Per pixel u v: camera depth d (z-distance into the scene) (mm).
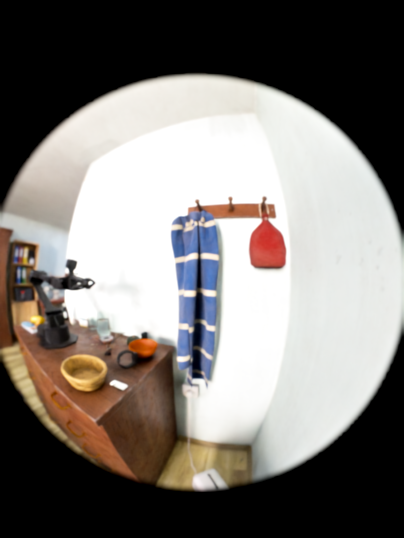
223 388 579
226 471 362
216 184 598
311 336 319
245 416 541
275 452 257
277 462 206
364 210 124
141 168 719
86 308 818
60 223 2040
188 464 424
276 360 522
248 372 552
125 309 718
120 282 728
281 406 384
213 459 462
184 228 546
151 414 394
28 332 421
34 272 437
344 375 154
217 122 591
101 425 185
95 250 794
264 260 457
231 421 559
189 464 424
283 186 482
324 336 257
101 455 224
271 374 524
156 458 344
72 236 896
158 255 667
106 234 768
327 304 263
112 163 809
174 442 569
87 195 868
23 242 1351
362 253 148
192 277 501
